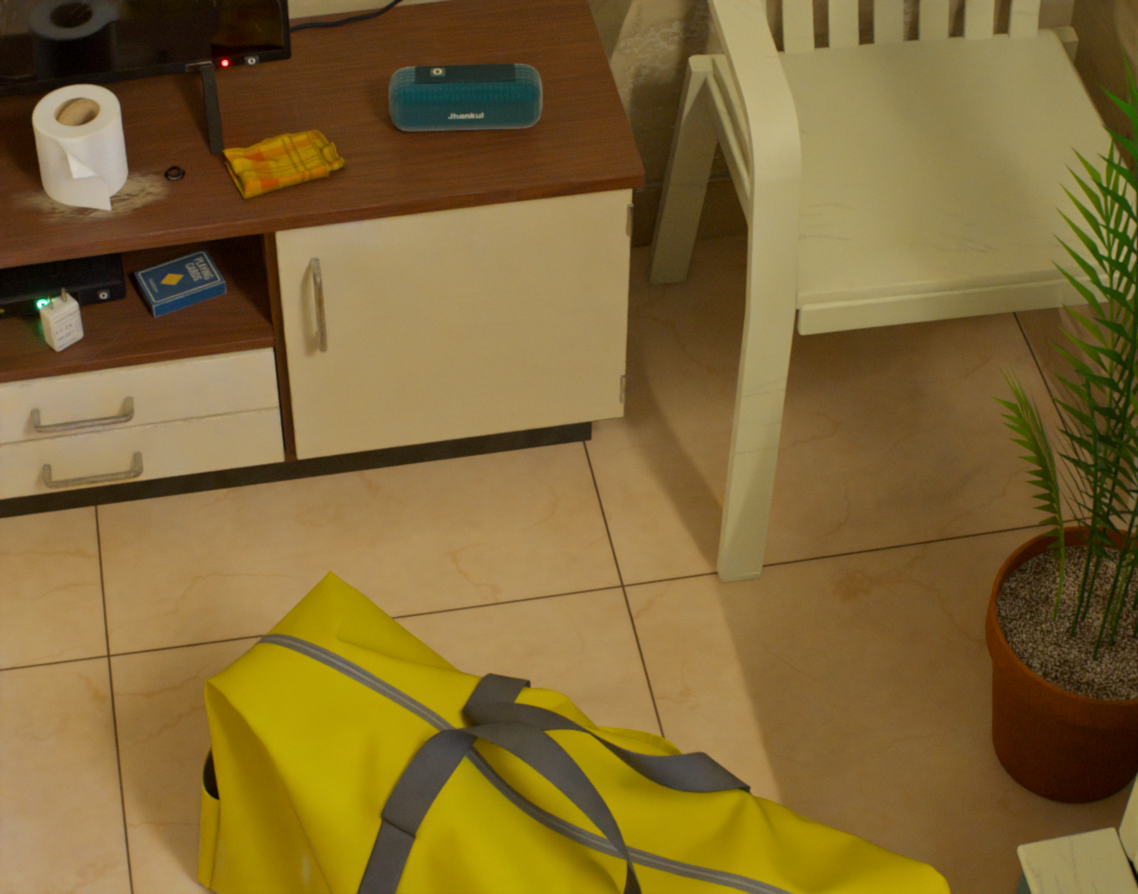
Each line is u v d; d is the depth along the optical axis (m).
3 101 2.772
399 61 2.818
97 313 2.806
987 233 2.700
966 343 3.195
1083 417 2.347
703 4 3.048
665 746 2.534
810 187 2.750
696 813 2.327
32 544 2.946
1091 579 2.564
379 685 2.376
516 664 2.828
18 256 2.599
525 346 2.860
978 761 2.733
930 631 2.863
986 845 2.654
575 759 2.382
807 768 2.728
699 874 2.265
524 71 2.698
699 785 2.285
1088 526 2.395
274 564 2.928
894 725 2.769
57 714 2.770
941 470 3.039
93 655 2.830
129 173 2.682
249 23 2.680
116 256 2.820
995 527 2.975
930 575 2.922
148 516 2.979
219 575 2.916
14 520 2.972
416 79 2.682
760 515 2.847
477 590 2.903
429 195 2.656
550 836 2.346
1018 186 2.757
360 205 2.645
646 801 2.348
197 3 2.647
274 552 2.941
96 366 2.759
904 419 3.099
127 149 2.710
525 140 2.720
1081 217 2.722
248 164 2.668
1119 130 3.061
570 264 2.779
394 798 2.317
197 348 2.770
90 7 2.621
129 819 2.672
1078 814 2.682
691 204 3.130
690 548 2.950
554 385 2.915
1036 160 2.789
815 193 2.743
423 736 2.344
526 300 2.807
